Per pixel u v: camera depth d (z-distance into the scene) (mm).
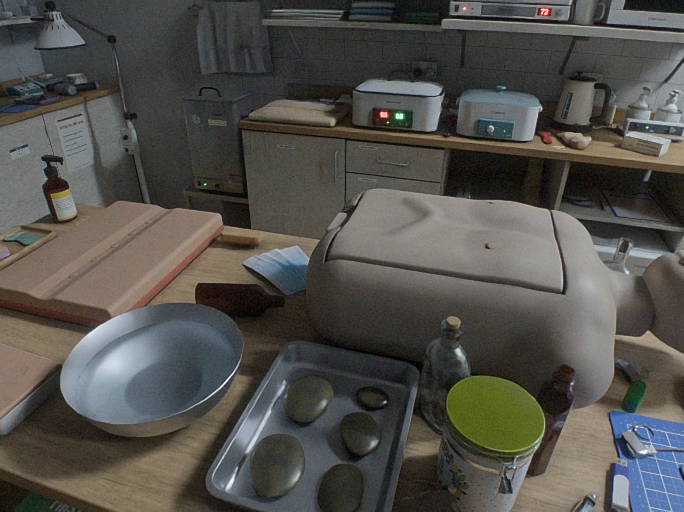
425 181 1956
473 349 636
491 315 606
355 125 2005
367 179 2021
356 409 649
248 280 937
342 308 665
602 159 1700
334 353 703
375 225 734
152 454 582
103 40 2690
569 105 1947
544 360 580
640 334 686
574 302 584
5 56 2642
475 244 657
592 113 2148
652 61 1984
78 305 778
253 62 2402
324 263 670
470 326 619
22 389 625
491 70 2192
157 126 2879
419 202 782
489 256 630
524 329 599
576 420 638
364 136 1919
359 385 689
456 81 2261
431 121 1865
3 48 2621
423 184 1961
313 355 715
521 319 597
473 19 1826
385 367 687
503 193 2167
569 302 585
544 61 2109
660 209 1917
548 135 1879
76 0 2611
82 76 2673
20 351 692
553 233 703
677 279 637
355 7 2043
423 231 694
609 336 589
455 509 518
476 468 470
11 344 756
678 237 1816
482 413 483
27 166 2287
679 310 634
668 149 1797
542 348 586
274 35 2398
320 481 552
